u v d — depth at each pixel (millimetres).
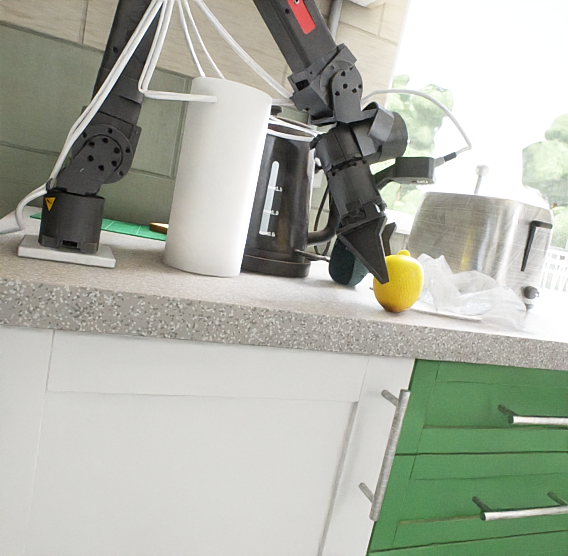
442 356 592
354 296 679
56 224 510
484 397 701
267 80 628
